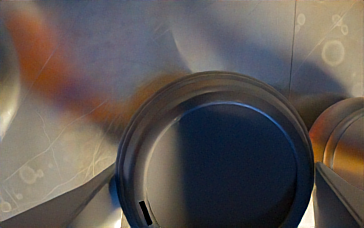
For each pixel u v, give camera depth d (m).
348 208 0.141
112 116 0.268
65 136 0.267
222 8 0.269
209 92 0.164
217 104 0.166
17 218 0.137
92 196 0.156
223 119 0.167
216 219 0.168
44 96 0.264
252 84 0.173
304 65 0.275
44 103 0.264
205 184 0.167
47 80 0.264
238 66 0.272
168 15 0.267
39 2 0.260
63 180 0.268
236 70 0.272
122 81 0.267
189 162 0.166
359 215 0.135
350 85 0.279
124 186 0.170
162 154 0.164
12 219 0.137
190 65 0.270
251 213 0.170
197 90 0.164
